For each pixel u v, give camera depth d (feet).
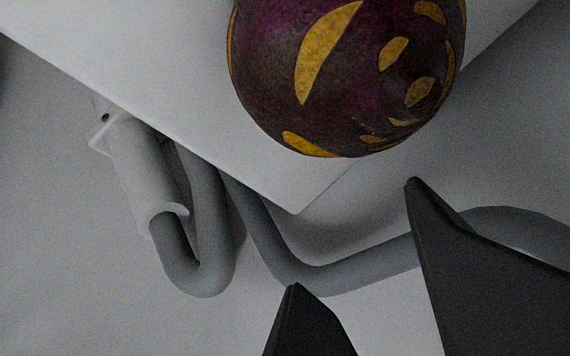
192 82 0.887
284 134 0.764
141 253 1.651
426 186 0.352
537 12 1.243
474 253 0.251
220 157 1.006
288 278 1.170
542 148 1.126
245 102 0.762
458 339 0.218
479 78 1.261
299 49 0.673
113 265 1.699
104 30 0.781
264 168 1.065
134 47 0.814
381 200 1.282
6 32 0.736
